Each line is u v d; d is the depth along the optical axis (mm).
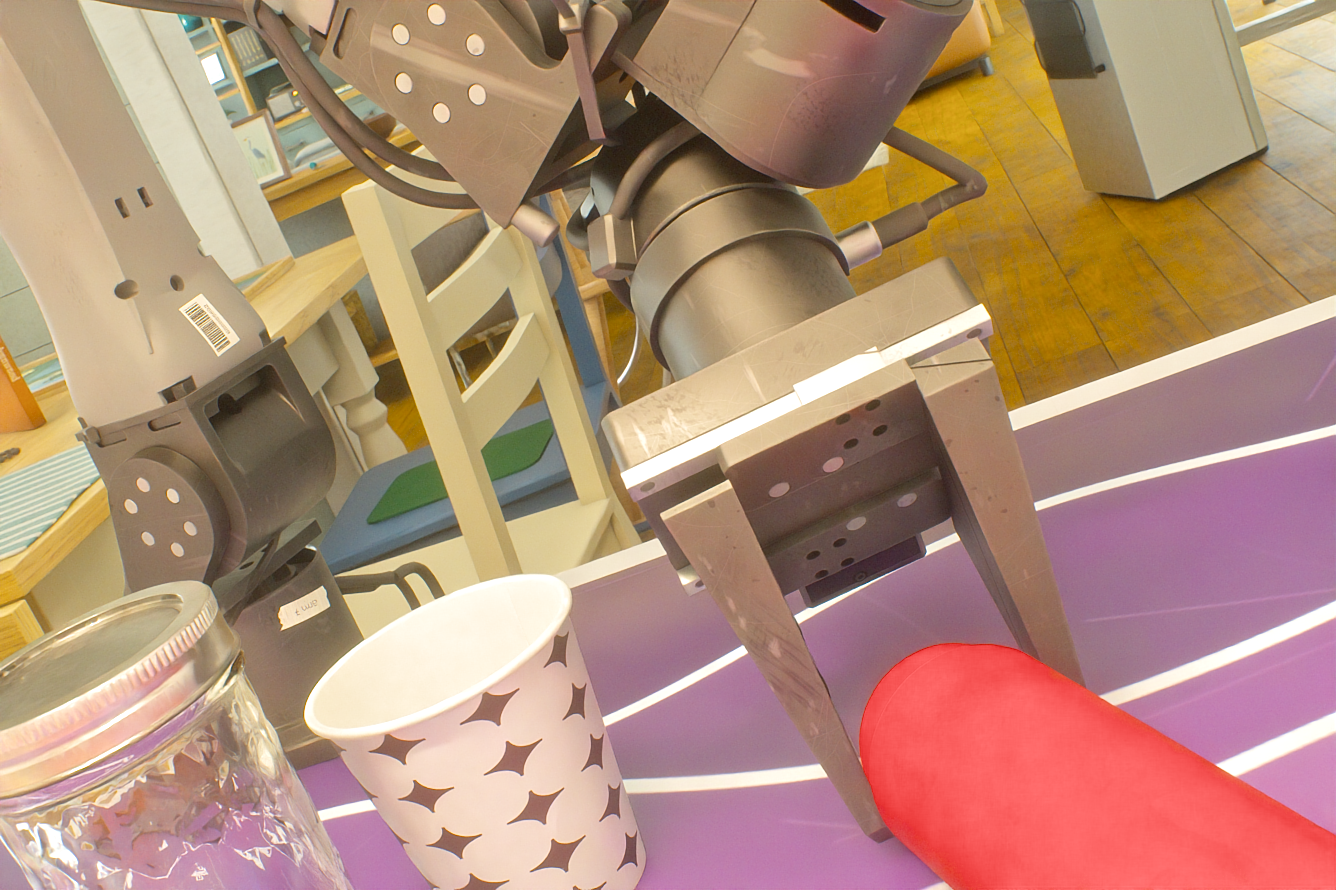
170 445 590
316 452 625
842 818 447
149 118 3142
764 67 426
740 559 402
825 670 532
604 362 2718
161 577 610
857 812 411
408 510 2332
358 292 5560
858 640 542
